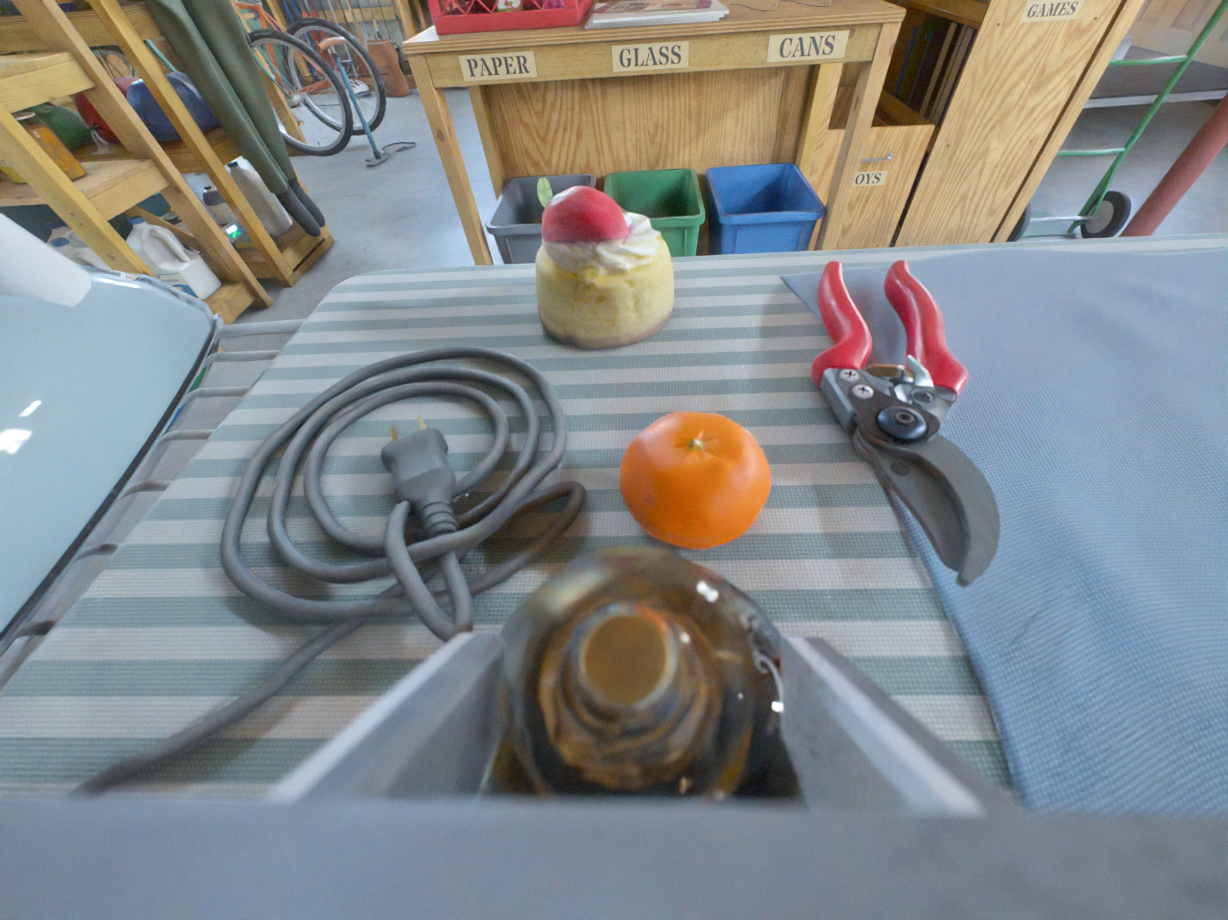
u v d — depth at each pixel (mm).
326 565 163
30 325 202
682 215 1645
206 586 168
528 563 165
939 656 140
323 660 149
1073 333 237
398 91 4426
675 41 997
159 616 162
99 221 1388
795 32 984
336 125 3455
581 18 1063
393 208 2659
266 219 2120
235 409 234
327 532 175
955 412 205
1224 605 145
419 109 4129
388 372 246
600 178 1601
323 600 163
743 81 1393
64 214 1357
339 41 2808
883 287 274
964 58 1590
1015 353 229
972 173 1733
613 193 1589
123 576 173
